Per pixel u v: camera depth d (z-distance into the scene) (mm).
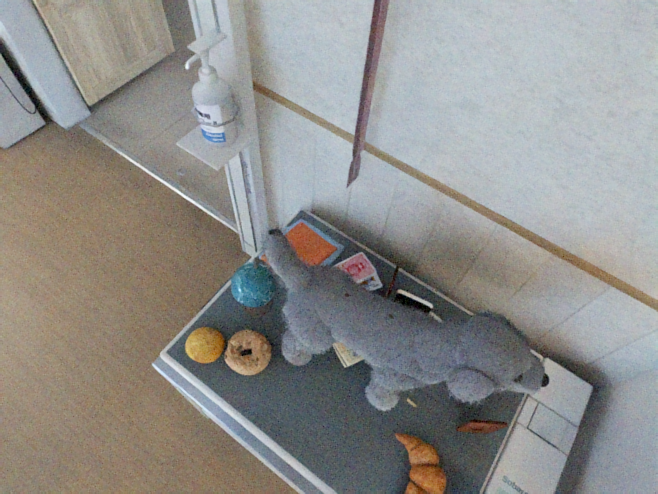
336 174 993
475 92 644
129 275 1634
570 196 671
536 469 800
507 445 820
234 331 908
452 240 910
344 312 683
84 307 1559
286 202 1230
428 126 741
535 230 759
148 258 1675
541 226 745
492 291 949
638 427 753
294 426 818
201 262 1678
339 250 1013
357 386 862
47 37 1714
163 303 1582
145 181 1869
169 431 1361
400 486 774
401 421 831
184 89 2184
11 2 1551
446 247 938
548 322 909
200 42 752
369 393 818
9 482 1269
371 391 813
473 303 1025
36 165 1886
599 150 594
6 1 1537
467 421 768
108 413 1379
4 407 1374
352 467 786
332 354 893
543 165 661
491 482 786
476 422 748
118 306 1568
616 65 511
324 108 866
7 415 1362
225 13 743
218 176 1903
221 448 1343
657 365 807
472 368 573
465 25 584
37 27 1665
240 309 935
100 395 1406
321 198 1104
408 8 616
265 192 1265
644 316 745
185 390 888
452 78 651
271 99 945
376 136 833
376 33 627
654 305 714
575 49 525
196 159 1948
